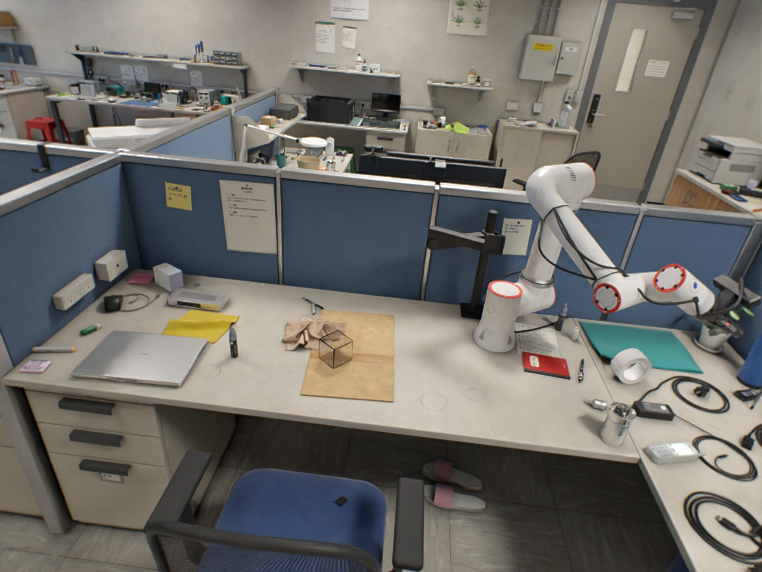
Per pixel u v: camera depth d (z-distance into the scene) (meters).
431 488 1.986
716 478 1.237
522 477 2.096
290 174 1.777
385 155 5.016
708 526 1.110
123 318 1.652
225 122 2.734
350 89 5.356
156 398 1.336
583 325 1.835
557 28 4.895
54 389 1.355
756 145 3.865
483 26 4.944
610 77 5.068
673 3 4.699
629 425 1.271
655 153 5.383
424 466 2.082
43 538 1.700
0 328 1.336
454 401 1.415
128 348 1.484
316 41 5.153
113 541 1.710
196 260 1.993
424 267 1.913
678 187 4.316
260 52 5.256
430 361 1.574
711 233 1.743
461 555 1.764
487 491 2.018
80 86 5.293
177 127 2.242
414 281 1.948
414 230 1.842
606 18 4.809
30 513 1.718
